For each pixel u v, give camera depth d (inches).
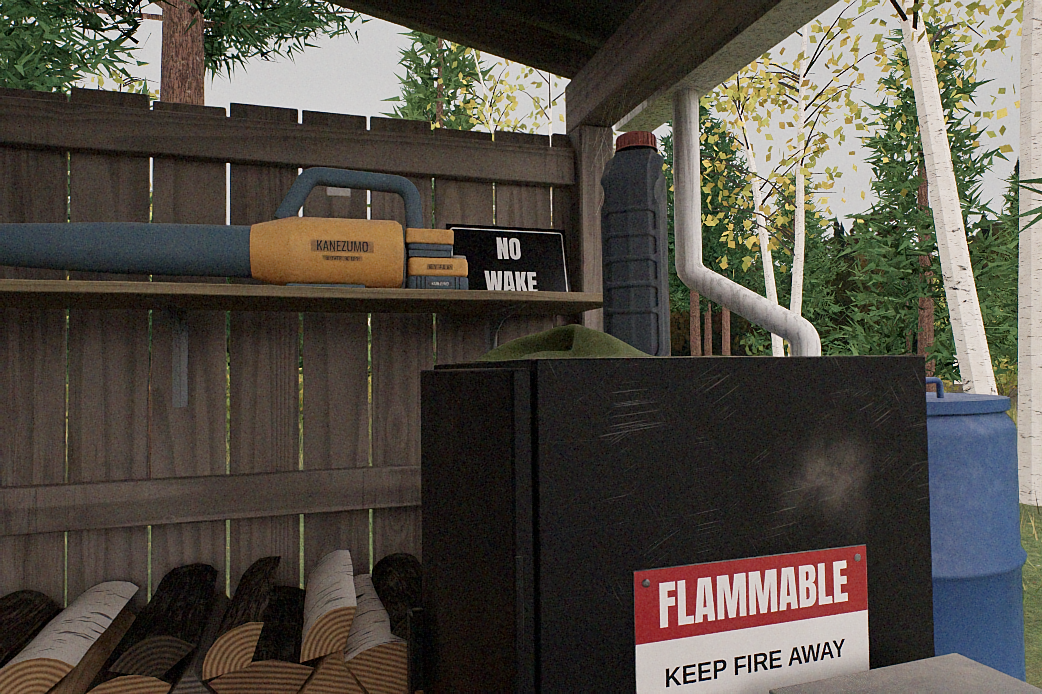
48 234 44.78
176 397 53.68
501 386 23.94
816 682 23.62
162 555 54.56
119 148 53.29
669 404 24.48
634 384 24.08
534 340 32.13
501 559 24.02
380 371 60.31
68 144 52.24
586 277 63.65
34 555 51.90
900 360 27.79
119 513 52.43
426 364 61.58
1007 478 48.25
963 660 25.21
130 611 51.21
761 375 25.72
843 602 26.43
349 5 60.77
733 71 60.94
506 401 23.35
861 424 27.08
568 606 23.04
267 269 48.00
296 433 57.98
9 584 51.35
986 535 46.73
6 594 51.27
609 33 66.22
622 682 23.55
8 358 51.83
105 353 53.82
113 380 53.93
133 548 53.95
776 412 25.87
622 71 55.27
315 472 56.94
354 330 59.75
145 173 55.13
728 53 57.42
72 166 53.57
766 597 25.37
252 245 47.50
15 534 50.34
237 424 56.59
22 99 51.41
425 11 62.12
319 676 41.01
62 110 52.19
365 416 59.78
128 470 54.03
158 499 53.28
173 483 53.64
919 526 27.80
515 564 22.52
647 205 37.90
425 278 50.99
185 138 54.76
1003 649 47.06
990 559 46.82
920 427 27.99
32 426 52.15
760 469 25.56
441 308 55.71
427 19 62.15
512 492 22.79
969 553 46.27
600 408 23.65
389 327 60.68
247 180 57.48
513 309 54.67
